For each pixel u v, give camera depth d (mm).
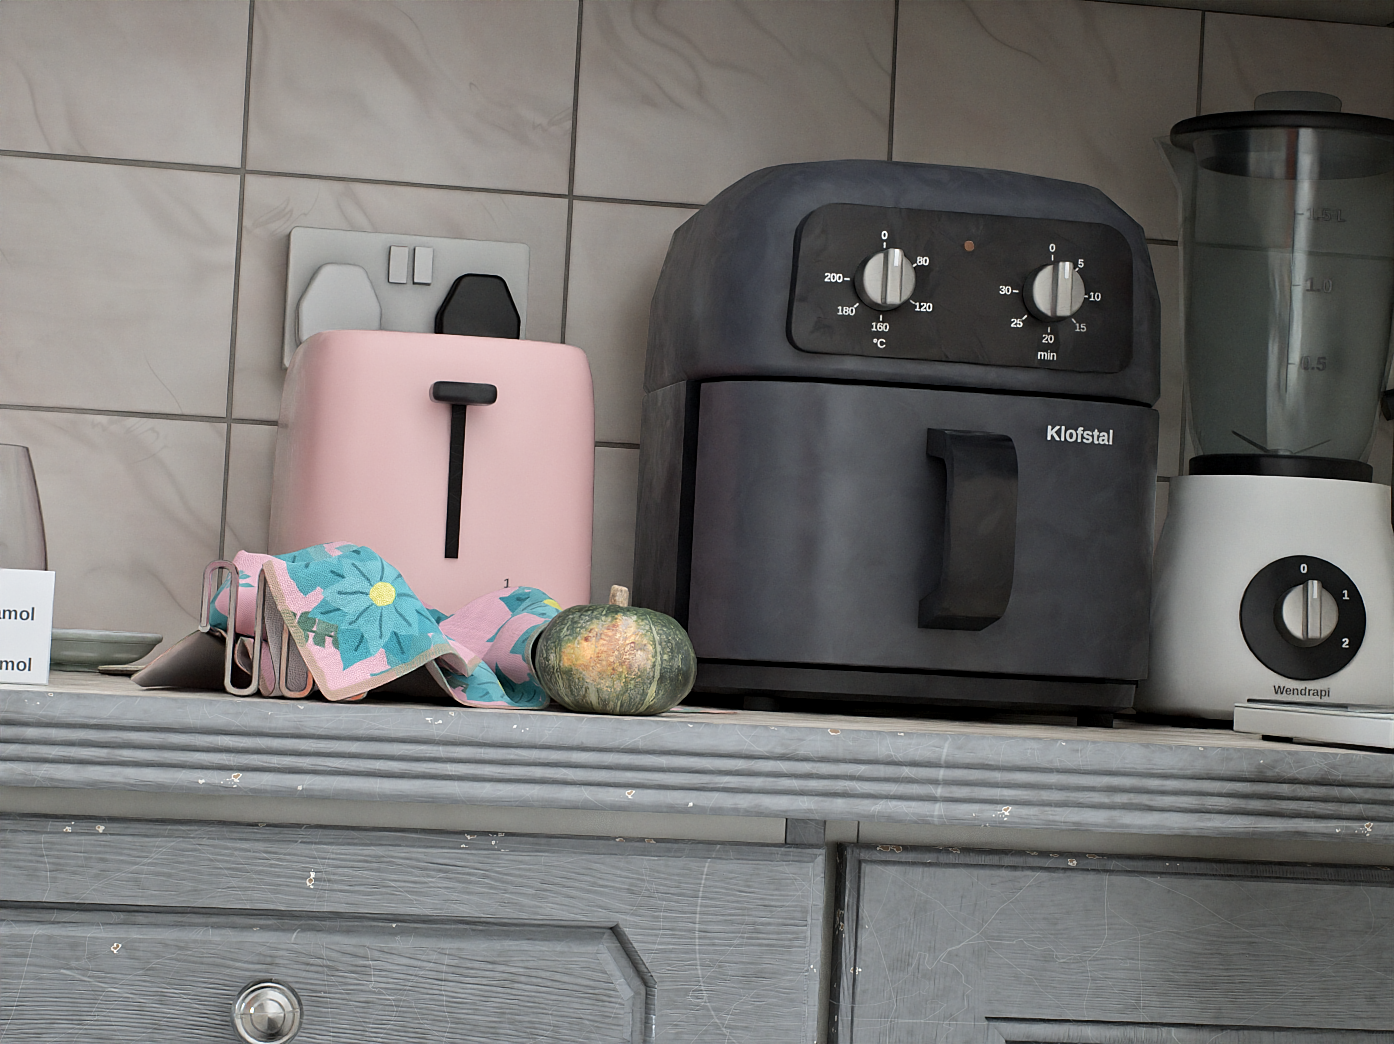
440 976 1454
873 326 1762
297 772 1431
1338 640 1946
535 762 1449
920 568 1766
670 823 1496
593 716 1478
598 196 2089
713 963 1477
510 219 2078
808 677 1778
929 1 2132
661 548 1868
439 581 1741
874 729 1509
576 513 1769
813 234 1757
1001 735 1522
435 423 1745
